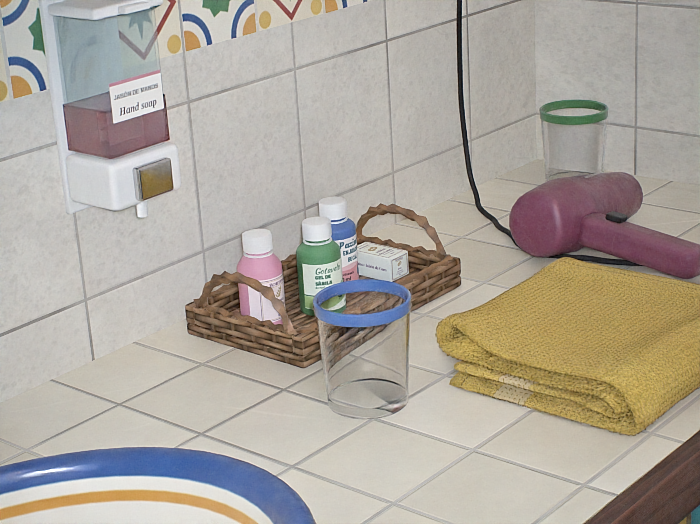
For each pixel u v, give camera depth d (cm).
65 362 131.8
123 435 119.5
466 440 115.2
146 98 124.6
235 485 109.4
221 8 138.7
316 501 107.5
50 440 119.5
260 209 148.2
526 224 149.0
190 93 137.7
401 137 164.1
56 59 124.1
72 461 113.0
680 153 173.1
